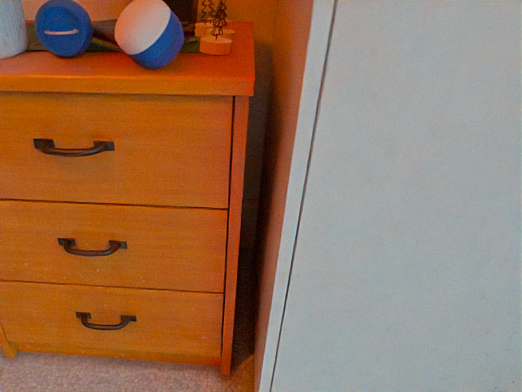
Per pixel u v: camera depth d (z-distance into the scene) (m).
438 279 0.516
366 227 0.483
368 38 0.370
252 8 0.829
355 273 0.523
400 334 0.578
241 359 0.842
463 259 0.496
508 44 0.362
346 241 0.497
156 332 0.759
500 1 0.345
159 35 0.463
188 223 0.613
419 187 0.448
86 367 0.829
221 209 0.597
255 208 1.077
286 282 0.543
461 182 0.440
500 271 0.501
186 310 0.719
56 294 0.726
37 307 0.751
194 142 0.538
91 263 0.677
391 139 0.420
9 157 0.577
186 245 0.637
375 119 0.410
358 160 0.436
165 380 0.803
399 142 0.421
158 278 0.682
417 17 0.357
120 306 0.728
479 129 0.406
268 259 0.654
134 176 0.576
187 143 0.540
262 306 0.717
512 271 0.499
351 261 0.513
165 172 0.567
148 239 0.637
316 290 0.546
